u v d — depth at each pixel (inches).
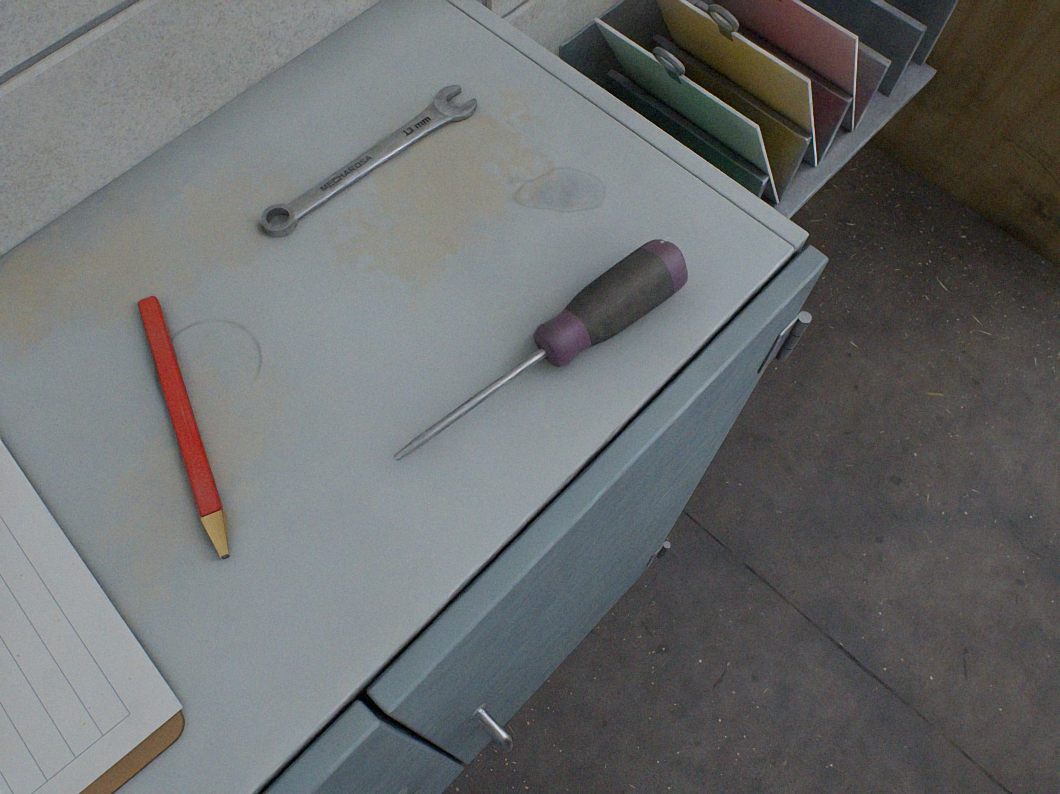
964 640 51.85
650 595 52.83
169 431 18.98
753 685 50.58
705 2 41.14
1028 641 51.86
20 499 18.09
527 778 48.21
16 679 16.50
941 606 52.74
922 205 66.29
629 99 38.33
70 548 17.65
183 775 15.94
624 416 19.30
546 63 24.00
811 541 54.46
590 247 21.28
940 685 50.68
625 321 19.52
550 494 18.51
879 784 48.27
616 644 51.52
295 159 22.38
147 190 21.88
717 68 37.94
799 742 49.22
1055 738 49.42
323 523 18.11
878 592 53.08
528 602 21.08
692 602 52.68
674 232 21.52
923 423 58.16
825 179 41.31
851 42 32.79
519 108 23.25
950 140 63.38
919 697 50.37
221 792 15.82
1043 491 56.12
